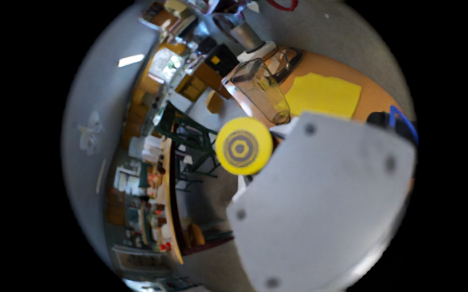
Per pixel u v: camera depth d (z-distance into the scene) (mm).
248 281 596
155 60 2052
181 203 1958
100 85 518
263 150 70
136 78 2100
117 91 1325
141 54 1363
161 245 501
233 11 261
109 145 1950
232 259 870
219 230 1158
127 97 2265
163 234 607
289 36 276
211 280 814
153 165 1451
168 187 755
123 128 2998
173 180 902
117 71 843
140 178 1215
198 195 1650
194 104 3362
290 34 259
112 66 575
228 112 1843
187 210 1741
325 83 196
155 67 2237
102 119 1072
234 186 1260
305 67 265
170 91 2736
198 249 577
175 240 485
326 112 198
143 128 3576
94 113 424
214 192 1437
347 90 157
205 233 974
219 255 991
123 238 1158
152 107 3142
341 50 136
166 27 552
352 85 143
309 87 236
